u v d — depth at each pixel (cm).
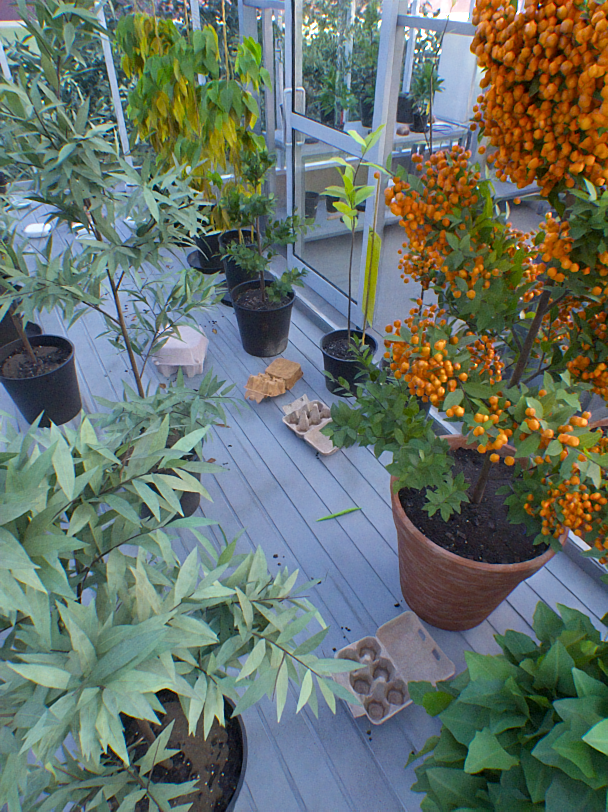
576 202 45.9
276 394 150.4
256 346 167.9
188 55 169.3
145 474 38.7
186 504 116.6
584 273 52.4
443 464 77.0
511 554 82.5
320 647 98.3
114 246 76.0
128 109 236.5
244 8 337.8
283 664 45.2
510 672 60.4
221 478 130.3
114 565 38.7
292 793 80.8
